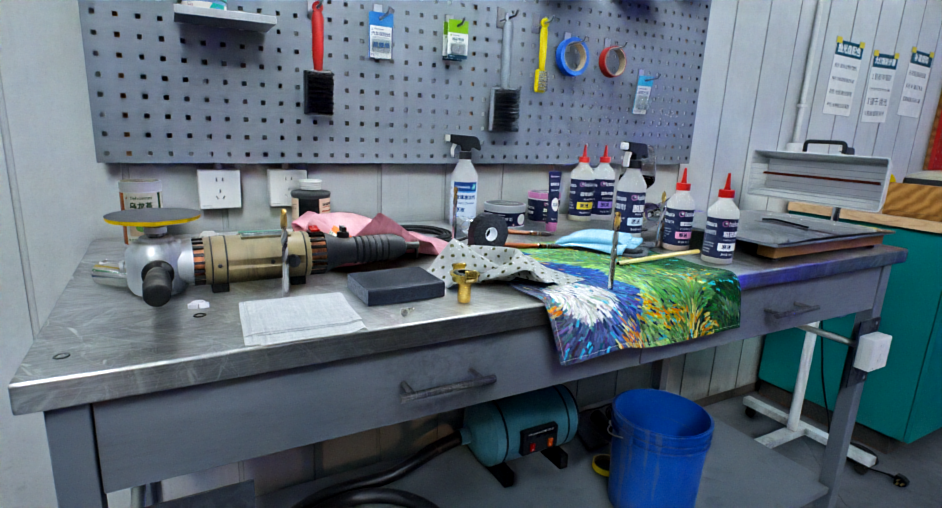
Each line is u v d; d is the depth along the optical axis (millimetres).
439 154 1412
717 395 2366
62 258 1109
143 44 1054
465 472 1513
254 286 841
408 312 733
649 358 999
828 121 2301
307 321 692
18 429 1140
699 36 1763
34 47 1014
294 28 1177
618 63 1628
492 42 1412
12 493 1162
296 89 1207
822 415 2228
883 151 2573
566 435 1532
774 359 2382
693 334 956
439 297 824
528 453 1453
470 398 818
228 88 1142
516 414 1459
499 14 1399
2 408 1118
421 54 1327
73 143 1075
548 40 1492
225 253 785
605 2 1554
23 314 1099
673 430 1464
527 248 1176
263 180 1263
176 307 737
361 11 1236
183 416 621
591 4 1533
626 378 2049
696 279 979
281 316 706
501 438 1417
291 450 1453
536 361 865
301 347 645
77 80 1055
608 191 1570
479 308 782
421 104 1357
